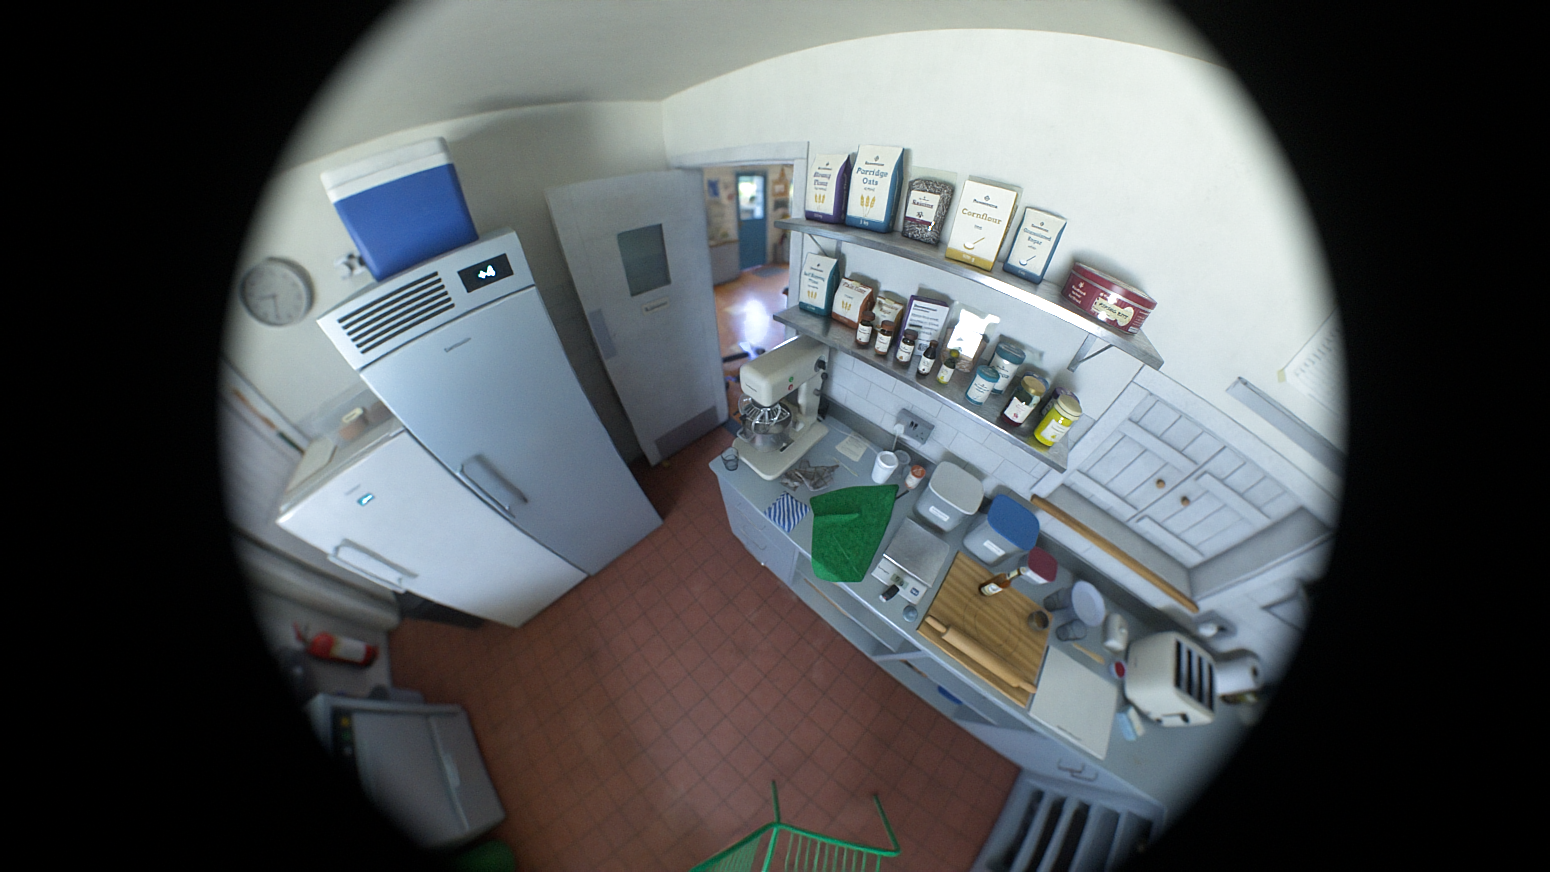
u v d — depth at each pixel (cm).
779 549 124.9
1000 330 72.3
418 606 84.9
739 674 127.5
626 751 92.5
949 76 44.4
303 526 33.0
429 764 44.7
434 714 65.1
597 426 115.2
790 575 137.6
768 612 152.9
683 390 208.8
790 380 96.3
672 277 155.9
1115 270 43.8
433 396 60.1
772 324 405.2
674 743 99.0
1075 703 50.6
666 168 131.7
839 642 140.8
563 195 93.4
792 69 65.6
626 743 95.3
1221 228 23.1
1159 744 32.6
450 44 22.1
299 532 31.8
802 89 68.5
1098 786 40.9
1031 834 45.4
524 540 109.1
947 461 108.8
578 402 103.2
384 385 47.3
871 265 91.1
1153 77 18.8
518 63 40.0
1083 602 70.3
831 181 69.5
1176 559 57.8
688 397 216.1
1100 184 37.5
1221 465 41.7
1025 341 68.3
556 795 68.9
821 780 89.5
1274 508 29.4
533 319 76.3
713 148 105.4
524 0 20.6
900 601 83.2
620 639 134.0
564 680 111.9
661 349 177.0
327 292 46.1
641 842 61.7
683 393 210.3
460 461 73.7
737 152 97.6
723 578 166.5
